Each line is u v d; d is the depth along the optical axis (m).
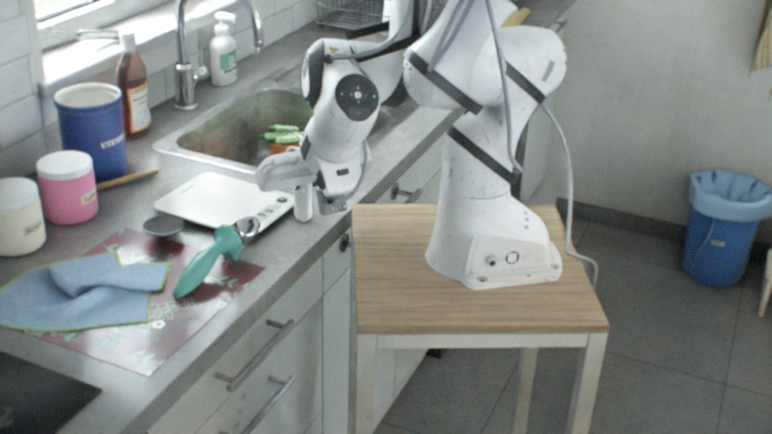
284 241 1.561
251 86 2.190
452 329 1.329
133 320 1.339
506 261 1.431
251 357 1.522
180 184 1.732
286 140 2.089
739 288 3.168
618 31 3.193
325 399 1.890
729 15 3.015
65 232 1.558
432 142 2.027
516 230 1.412
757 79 3.069
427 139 1.990
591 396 1.410
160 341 1.299
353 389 1.822
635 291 3.126
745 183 3.173
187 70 2.008
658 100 3.243
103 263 1.472
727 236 3.060
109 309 1.361
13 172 1.698
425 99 1.277
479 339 1.343
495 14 1.231
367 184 1.762
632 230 3.497
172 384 1.226
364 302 1.370
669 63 3.169
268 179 1.463
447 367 2.721
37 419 1.139
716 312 3.031
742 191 3.184
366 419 1.405
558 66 1.323
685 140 3.267
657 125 3.285
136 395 1.196
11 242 1.467
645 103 3.268
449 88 1.259
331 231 1.613
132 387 1.210
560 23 3.054
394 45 1.370
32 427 1.125
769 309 3.058
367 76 1.370
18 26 1.624
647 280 3.192
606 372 2.728
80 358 1.259
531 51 1.298
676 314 3.012
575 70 3.321
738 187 3.184
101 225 1.584
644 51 3.186
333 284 1.788
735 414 2.578
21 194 1.459
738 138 3.184
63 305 1.334
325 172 1.414
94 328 1.320
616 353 2.812
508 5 1.229
